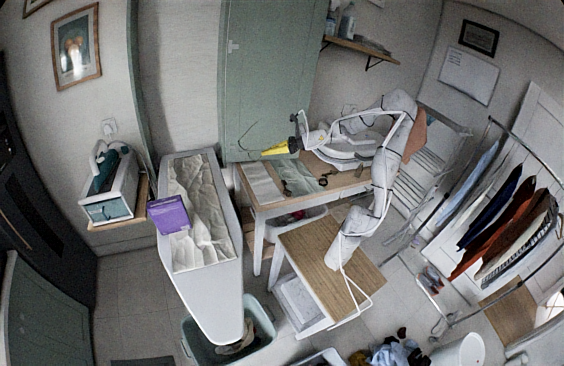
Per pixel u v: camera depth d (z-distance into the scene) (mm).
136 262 1306
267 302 1300
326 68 1129
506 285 1327
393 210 2254
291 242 862
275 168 1116
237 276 573
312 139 815
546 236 332
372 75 1303
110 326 837
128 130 844
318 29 708
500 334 836
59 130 578
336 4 721
